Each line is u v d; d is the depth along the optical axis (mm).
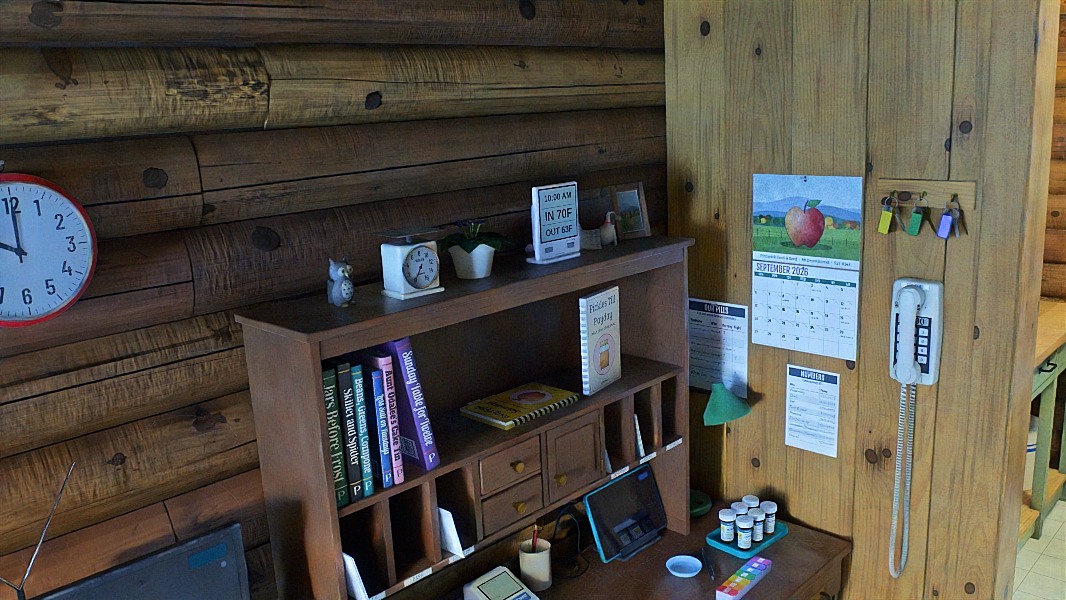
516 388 1921
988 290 1771
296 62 1517
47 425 1287
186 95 1377
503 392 1898
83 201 1281
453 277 1686
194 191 1402
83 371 1312
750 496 2183
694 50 2179
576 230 1840
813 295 2068
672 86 2247
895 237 1906
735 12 2078
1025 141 1668
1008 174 1701
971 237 1790
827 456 2130
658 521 2173
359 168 1627
